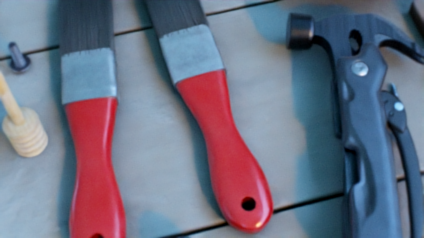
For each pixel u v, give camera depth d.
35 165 0.377
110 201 0.348
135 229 0.354
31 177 0.373
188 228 0.354
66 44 0.406
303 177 0.369
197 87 0.387
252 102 0.396
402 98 0.395
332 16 0.405
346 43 0.394
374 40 0.396
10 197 0.366
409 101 0.394
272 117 0.390
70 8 0.424
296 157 0.375
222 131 0.370
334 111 0.381
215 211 0.359
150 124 0.390
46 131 0.389
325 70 0.408
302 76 0.406
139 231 0.354
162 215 0.358
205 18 0.414
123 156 0.378
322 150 0.378
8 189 0.369
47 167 0.376
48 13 0.438
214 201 0.362
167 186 0.368
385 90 0.377
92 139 0.369
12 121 0.362
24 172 0.374
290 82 0.403
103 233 0.338
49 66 0.414
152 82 0.406
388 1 0.437
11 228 0.356
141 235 0.352
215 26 0.429
